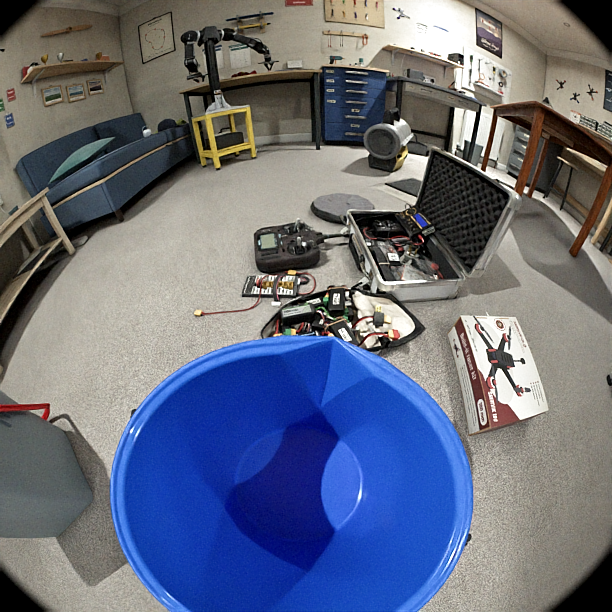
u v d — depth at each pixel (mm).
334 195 927
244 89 1619
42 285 745
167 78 1347
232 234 799
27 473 107
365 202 869
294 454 331
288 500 277
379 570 93
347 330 427
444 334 475
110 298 619
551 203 1431
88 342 499
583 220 1148
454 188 508
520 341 357
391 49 1165
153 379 433
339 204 885
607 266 668
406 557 89
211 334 512
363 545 152
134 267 721
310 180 1149
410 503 142
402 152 1244
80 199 830
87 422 343
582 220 1165
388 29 998
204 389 184
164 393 156
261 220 854
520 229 848
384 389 165
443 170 525
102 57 675
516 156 1642
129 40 785
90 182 780
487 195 387
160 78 1323
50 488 134
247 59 1346
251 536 204
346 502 268
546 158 1288
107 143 850
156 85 1376
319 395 245
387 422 188
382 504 194
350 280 607
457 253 547
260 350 182
